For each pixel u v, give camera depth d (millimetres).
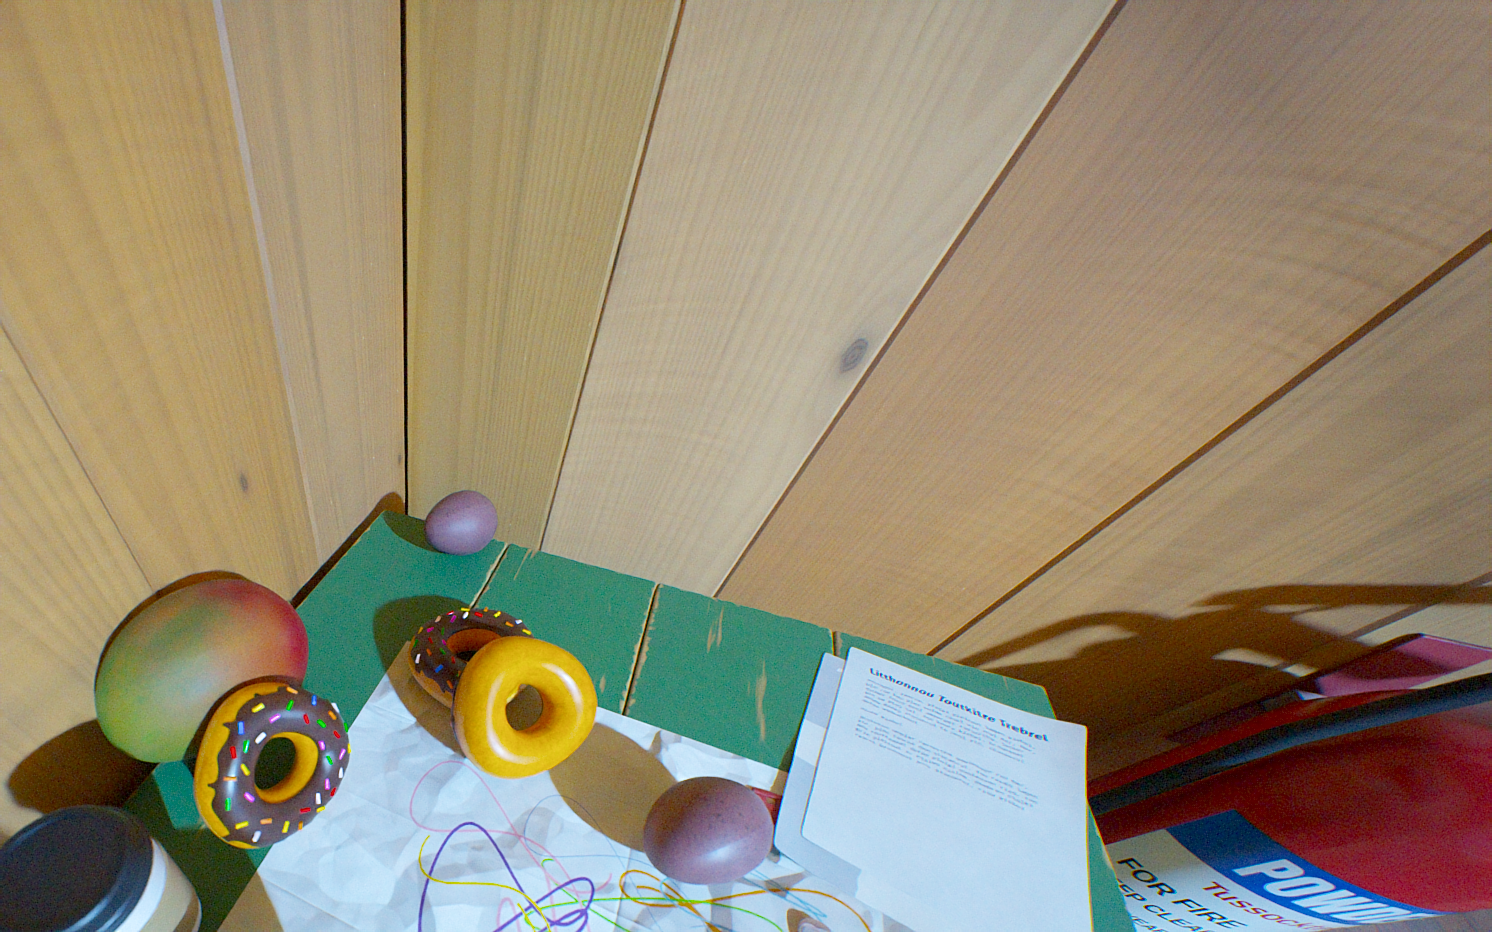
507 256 402
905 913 277
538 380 459
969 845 299
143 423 266
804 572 482
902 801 318
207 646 271
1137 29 235
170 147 230
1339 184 241
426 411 529
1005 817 311
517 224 385
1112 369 311
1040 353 319
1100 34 240
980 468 372
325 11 278
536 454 511
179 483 302
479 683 293
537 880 291
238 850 305
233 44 239
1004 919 274
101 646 291
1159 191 262
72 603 265
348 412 440
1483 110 216
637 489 493
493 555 479
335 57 295
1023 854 296
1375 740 311
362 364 434
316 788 295
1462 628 326
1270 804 341
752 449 426
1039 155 269
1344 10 214
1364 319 263
